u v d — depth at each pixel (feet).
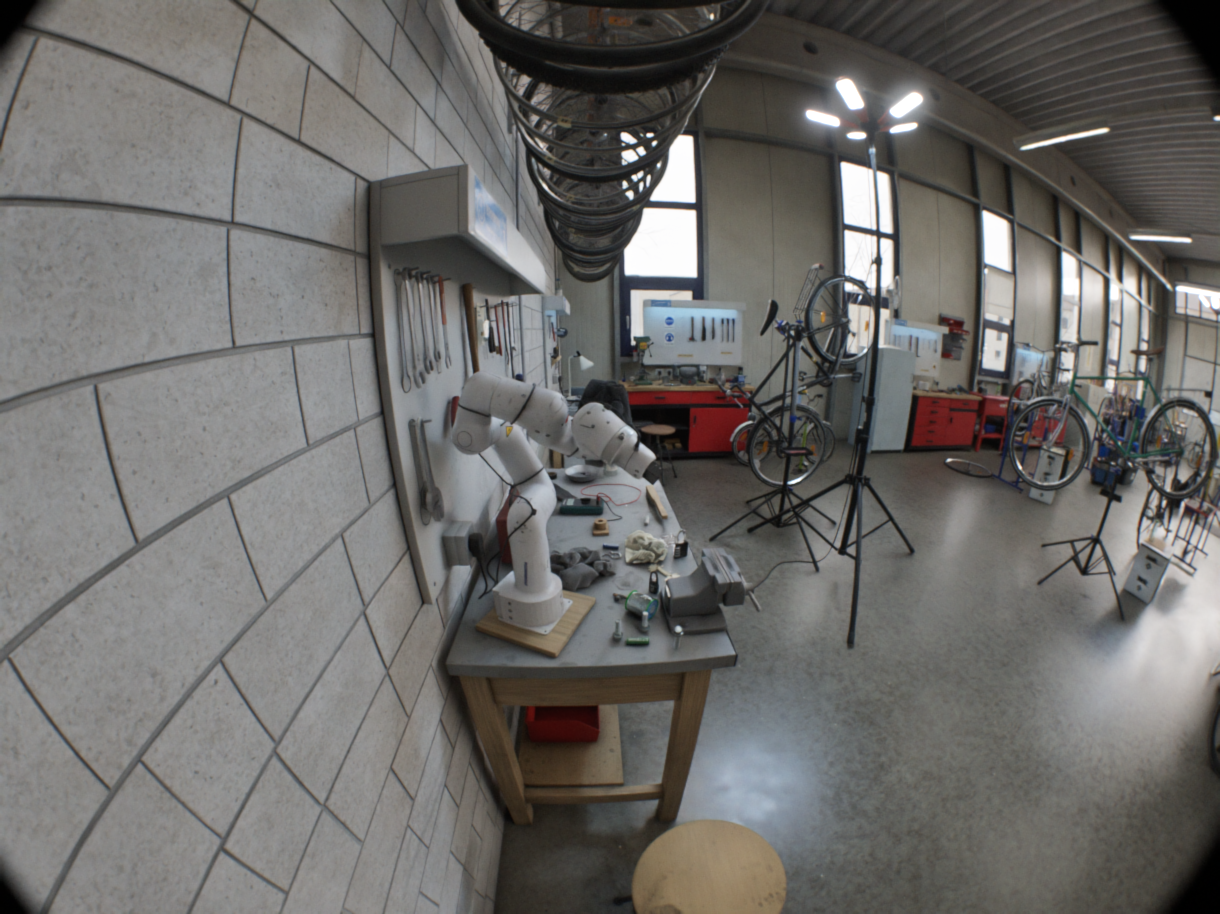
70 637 0.334
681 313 15.335
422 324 2.173
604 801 3.296
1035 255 14.312
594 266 10.720
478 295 3.615
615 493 5.235
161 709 0.532
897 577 7.361
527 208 7.010
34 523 0.292
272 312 1.097
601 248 8.577
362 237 1.639
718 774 3.972
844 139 13.151
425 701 2.197
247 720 0.828
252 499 1.035
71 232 0.298
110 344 0.488
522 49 1.734
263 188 0.914
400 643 2.025
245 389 1.001
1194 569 3.452
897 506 10.640
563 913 2.437
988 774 2.833
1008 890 1.313
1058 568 5.712
